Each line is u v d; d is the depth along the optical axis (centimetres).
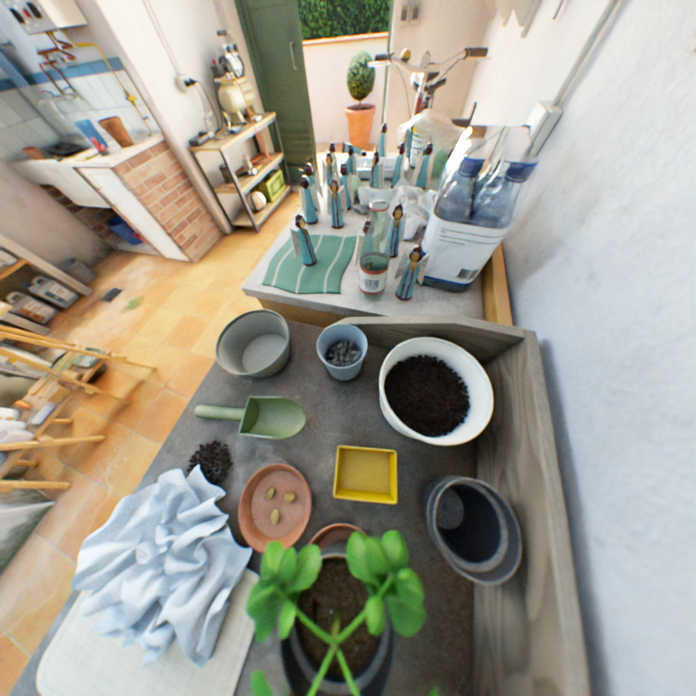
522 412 23.4
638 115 20.3
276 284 45.8
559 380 23.4
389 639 16.8
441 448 31.4
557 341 25.0
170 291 182.7
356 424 34.1
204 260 201.6
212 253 206.4
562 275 26.4
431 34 134.1
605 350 19.1
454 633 21.9
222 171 182.0
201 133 160.4
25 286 160.2
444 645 21.5
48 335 168.0
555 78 37.3
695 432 12.4
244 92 169.3
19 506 93.0
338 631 16.2
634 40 22.3
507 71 67.5
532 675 14.8
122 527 27.8
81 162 129.8
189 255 191.9
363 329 36.7
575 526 17.8
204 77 156.6
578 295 23.4
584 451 18.8
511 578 19.0
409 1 125.7
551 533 16.7
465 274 36.5
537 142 36.5
